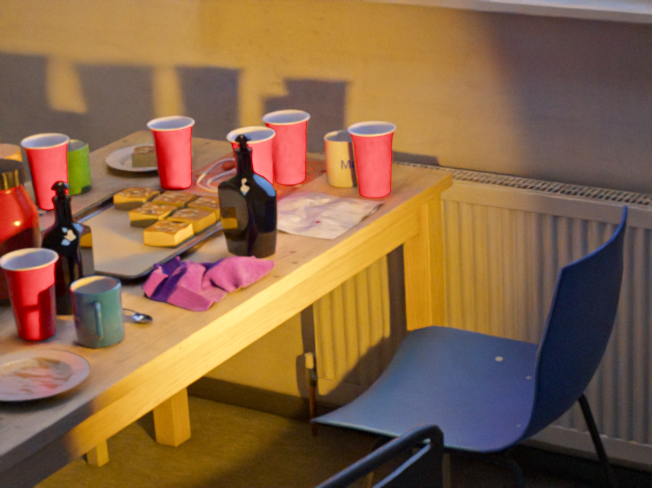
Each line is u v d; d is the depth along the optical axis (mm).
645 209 3525
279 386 4322
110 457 4185
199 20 4082
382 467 4059
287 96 4021
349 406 3314
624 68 3557
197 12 4077
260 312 3167
